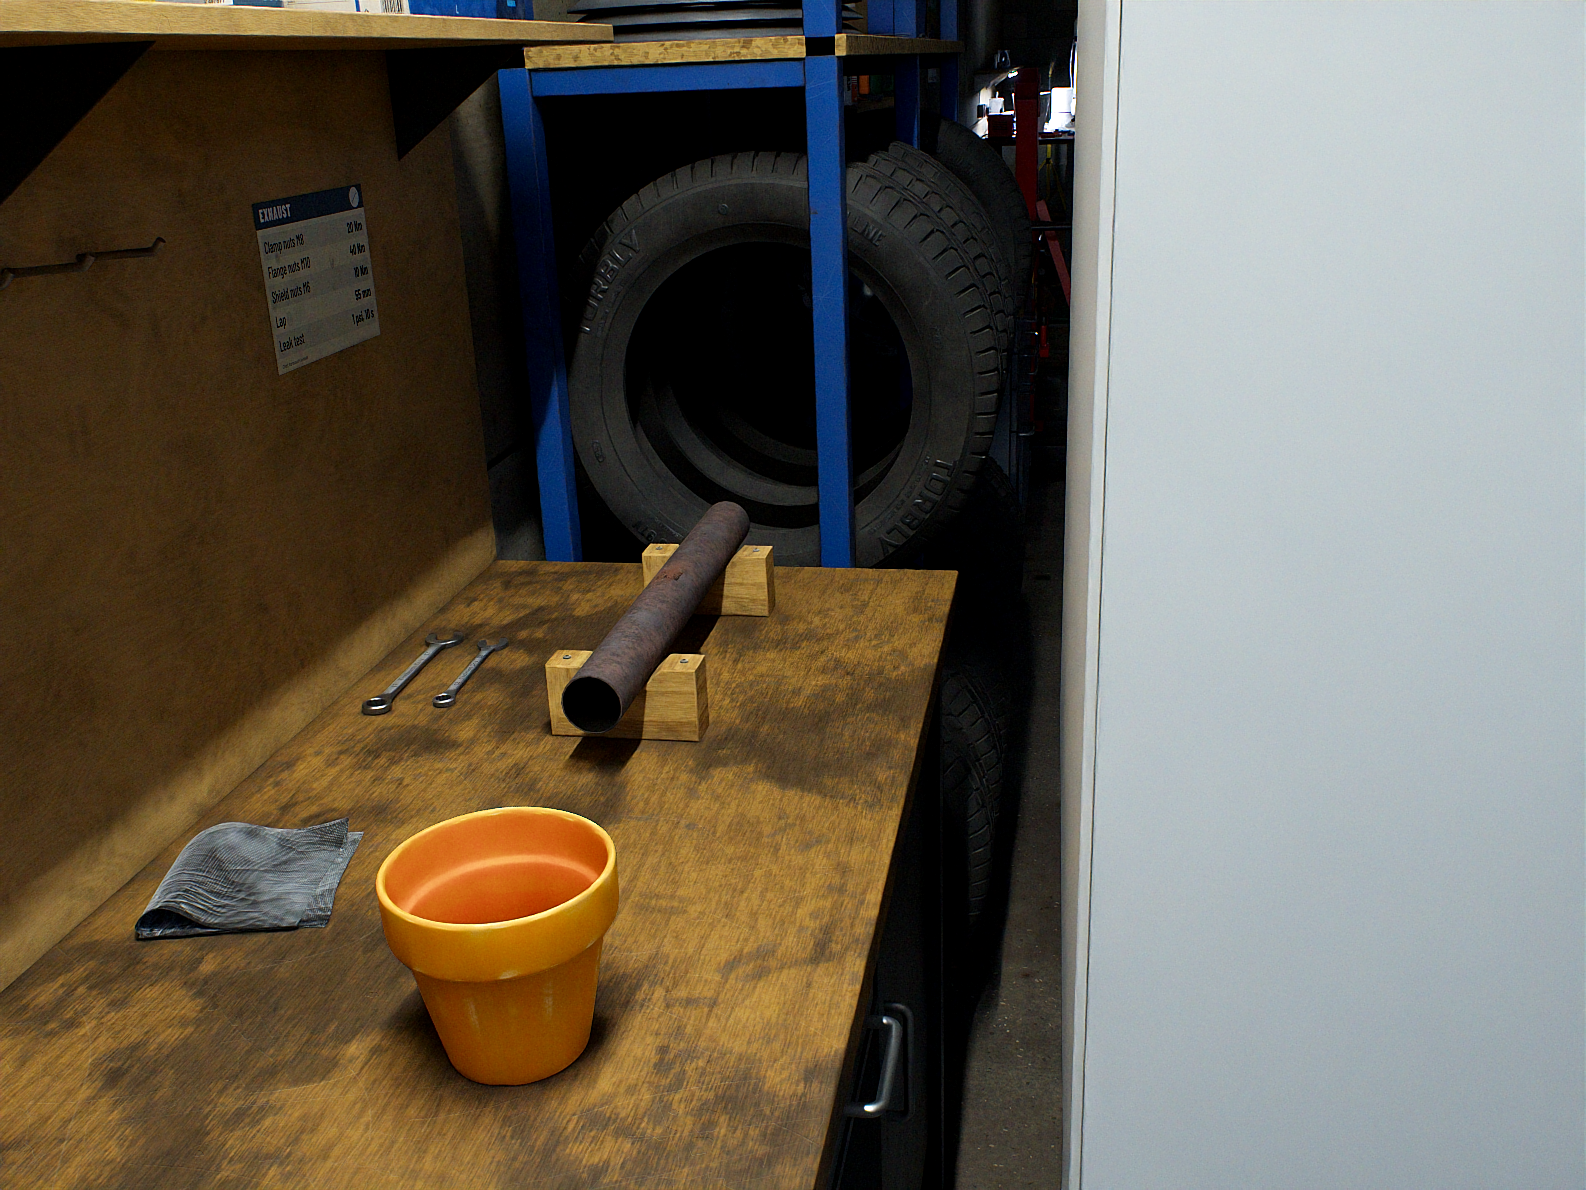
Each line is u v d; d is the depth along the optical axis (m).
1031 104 4.832
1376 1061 0.712
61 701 1.061
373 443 1.525
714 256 2.230
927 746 1.801
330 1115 0.876
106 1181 0.831
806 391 3.645
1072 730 0.929
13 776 1.015
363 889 1.119
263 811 1.245
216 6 0.877
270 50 1.312
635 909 1.078
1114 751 0.679
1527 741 0.646
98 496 1.096
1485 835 0.664
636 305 1.916
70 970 1.031
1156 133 0.587
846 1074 0.922
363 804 1.250
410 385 1.607
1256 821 0.680
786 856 1.141
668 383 2.171
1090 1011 0.729
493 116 1.861
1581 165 0.565
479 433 1.798
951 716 2.188
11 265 1.000
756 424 2.559
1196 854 0.690
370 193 1.505
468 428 1.765
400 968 1.018
